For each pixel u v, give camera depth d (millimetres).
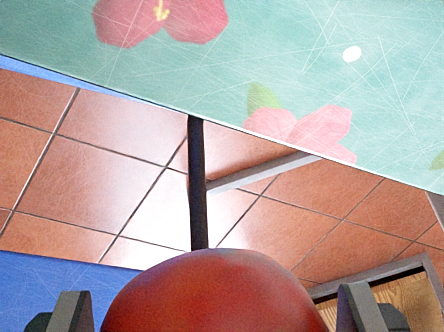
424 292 1834
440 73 323
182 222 1567
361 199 1600
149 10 275
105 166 1397
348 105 330
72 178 1408
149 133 1347
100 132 1326
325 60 307
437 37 307
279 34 293
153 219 1544
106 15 274
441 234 1756
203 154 711
